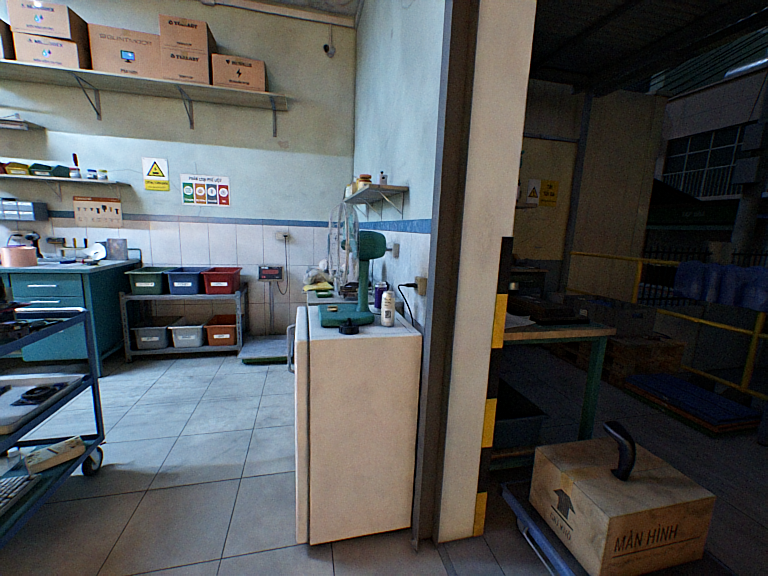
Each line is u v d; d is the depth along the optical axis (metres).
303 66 3.112
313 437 1.160
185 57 2.615
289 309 3.481
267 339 3.210
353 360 1.144
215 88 2.667
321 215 3.387
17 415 1.240
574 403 2.407
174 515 1.372
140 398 2.259
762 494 1.607
